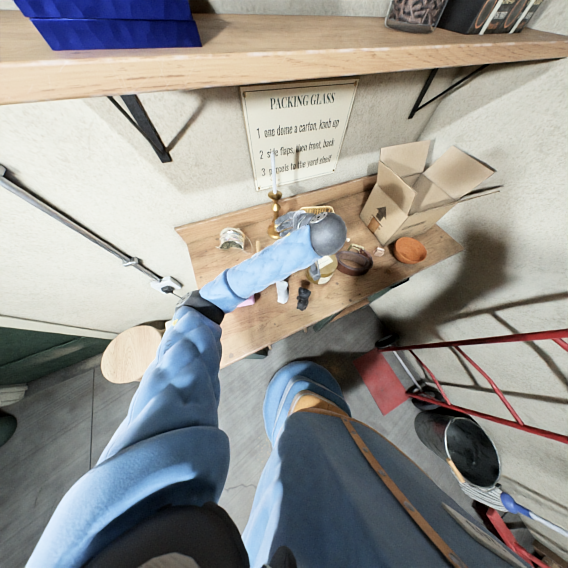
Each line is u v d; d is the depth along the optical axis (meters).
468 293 0.737
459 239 0.692
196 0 0.257
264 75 0.188
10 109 0.265
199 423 0.137
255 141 0.442
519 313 0.613
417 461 1.006
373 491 0.172
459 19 0.292
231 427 1.037
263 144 0.456
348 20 0.305
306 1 0.300
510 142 0.492
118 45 0.152
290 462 0.210
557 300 0.523
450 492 0.953
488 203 0.579
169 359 0.174
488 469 0.832
